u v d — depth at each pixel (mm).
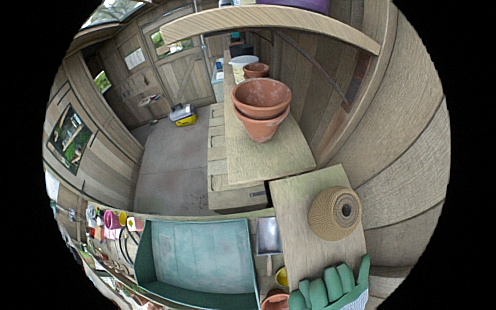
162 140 2072
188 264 410
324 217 114
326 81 236
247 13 55
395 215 79
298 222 158
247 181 299
